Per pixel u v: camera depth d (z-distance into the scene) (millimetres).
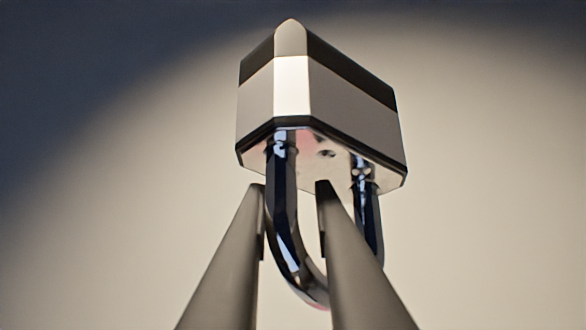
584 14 580
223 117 540
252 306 98
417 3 612
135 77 583
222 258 108
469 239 442
